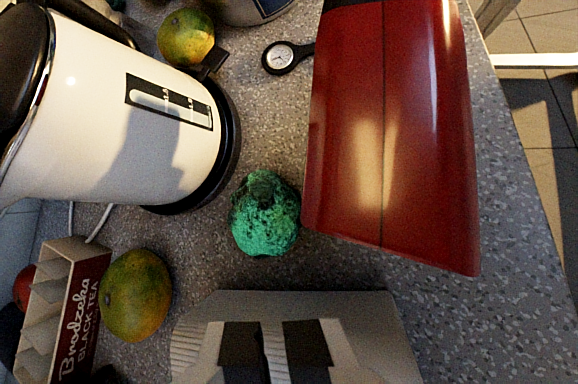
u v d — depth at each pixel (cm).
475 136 17.2
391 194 7.1
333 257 19.5
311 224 8.3
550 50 72.1
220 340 5.7
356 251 18.8
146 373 24.3
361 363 10.9
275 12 28.3
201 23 29.8
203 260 25.1
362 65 8.7
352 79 8.7
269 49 28.1
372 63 8.5
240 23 30.8
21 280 31.4
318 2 27.4
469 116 7.1
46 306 30.5
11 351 28.7
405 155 7.2
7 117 11.0
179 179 21.4
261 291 20.0
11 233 38.9
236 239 17.6
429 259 6.3
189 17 29.5
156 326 22.0
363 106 8.3
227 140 26.6
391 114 7.8
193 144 21.3
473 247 6.2
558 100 68.1
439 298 15.6
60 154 13.1
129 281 22.7
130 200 19.9
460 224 6.3
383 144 7.6
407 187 7.0
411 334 15.7
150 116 17.4
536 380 12.3
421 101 7.4
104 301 22.8
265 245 16.2
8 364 28.5
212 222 26.0
